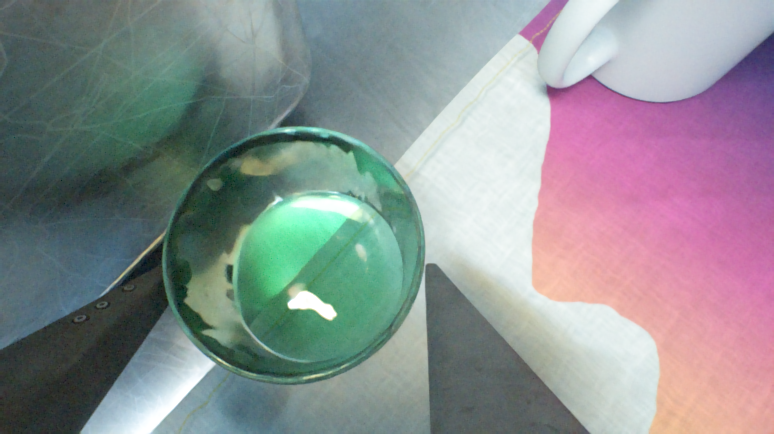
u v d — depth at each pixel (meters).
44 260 0.142
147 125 0.139
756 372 0.199
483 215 0.219
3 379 0.106
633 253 0.213
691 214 0.217
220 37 0.139
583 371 0.200
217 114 0.162
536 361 0.201
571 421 0.093
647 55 0.203
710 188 0.221
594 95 0.235
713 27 0.179
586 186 0.222
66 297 0.162
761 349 0.202
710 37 0.184
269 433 0.195
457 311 0.132
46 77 0.105
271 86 0.176
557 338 0.204
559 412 0.096
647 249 0.214
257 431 0.196
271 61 0.166
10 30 0.093
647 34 0.195
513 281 0.211
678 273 0.211
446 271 0.212
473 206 0.220
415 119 0.234
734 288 0.209
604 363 0.201
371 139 0.231
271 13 0.152
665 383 0.198
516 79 0.238
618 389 0.198
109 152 0.134
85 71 0.112
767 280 0.209
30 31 0.096
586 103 0.234
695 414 0.195
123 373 0.204
